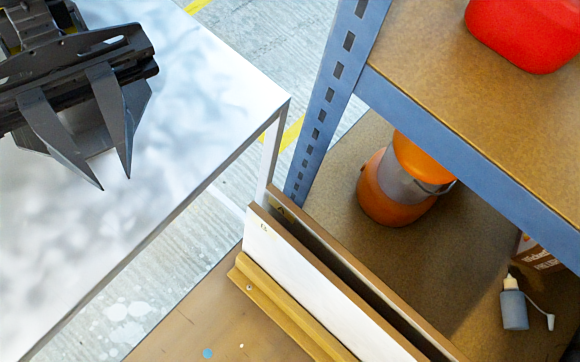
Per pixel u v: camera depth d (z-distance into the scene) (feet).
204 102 2.431
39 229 2.089
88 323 4.742
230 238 5.241
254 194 5.474
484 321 2.204
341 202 2.356
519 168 1.164
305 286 1.706
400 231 2.331
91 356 4.629
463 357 1.416
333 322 1.781
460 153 1.219
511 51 1.249
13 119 1.244
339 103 1.434
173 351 2.005
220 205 5.376
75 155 1.139
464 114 1.208
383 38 1.275
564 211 1.131
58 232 2.093
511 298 2.159
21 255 2.038
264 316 2.102
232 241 5.230
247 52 6.237
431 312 2.192
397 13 1.315
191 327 2.050
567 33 1.112
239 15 6.460
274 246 1.628
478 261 2.316
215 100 2.443
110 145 2.249
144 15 2.600
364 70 1.260
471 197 2.448
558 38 1.135
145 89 2.388
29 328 1.931
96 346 4.668
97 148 2.236
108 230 2.121
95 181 1.139
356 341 1.735
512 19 1.176
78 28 1.972
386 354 1.573
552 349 2.188
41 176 2.183
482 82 1.255
